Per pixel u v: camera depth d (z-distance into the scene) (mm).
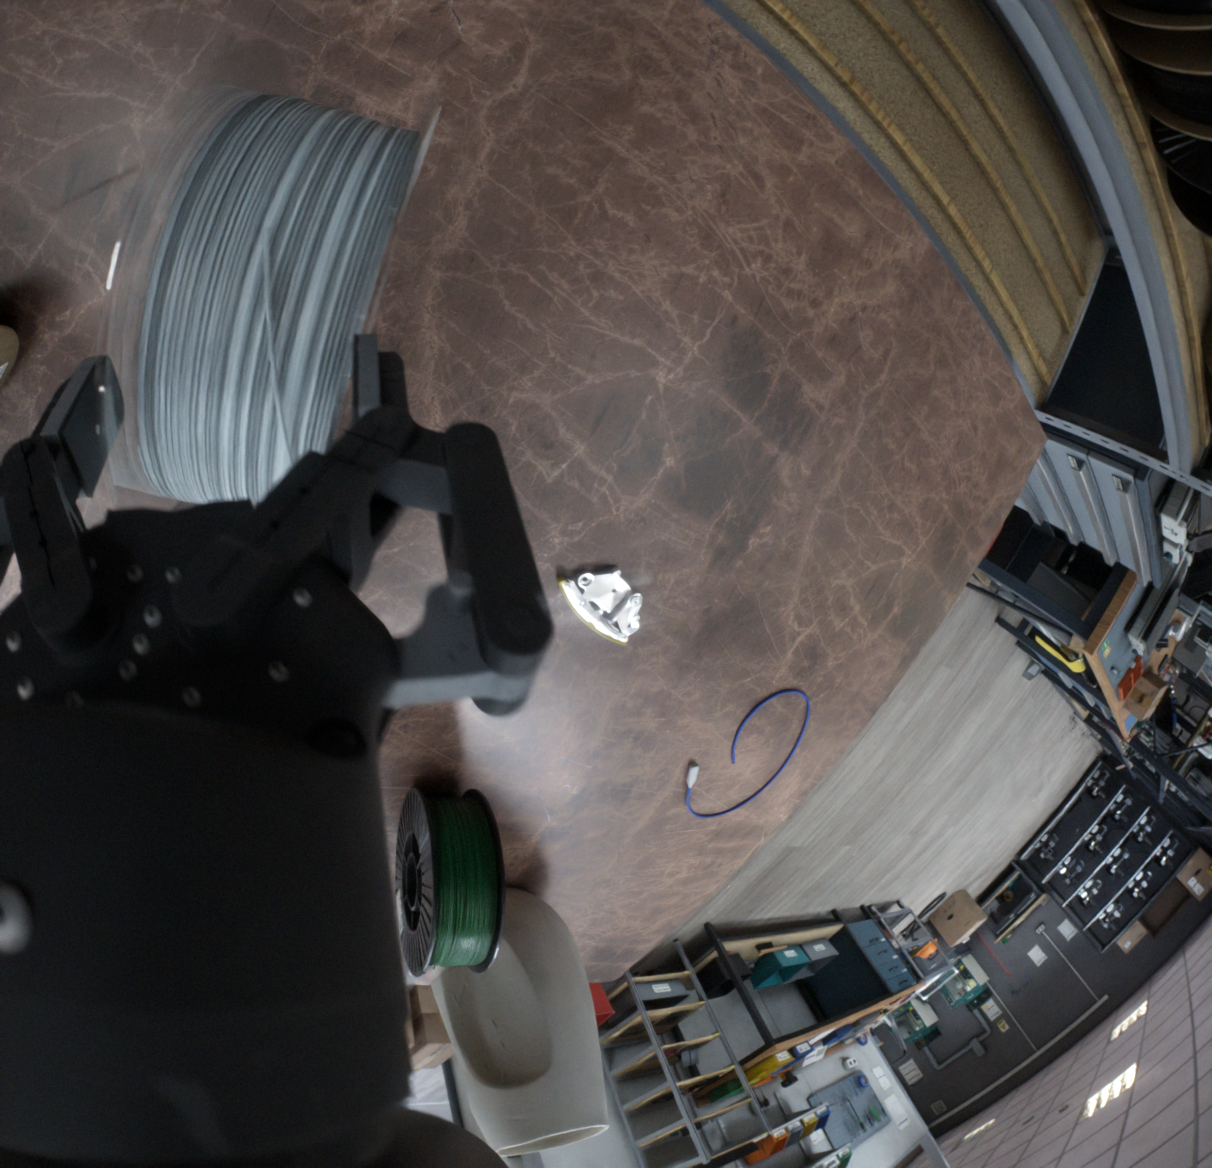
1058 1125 2059
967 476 614
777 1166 2068
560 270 403
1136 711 1352
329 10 270
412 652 97
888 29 404
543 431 462
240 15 255
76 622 73
